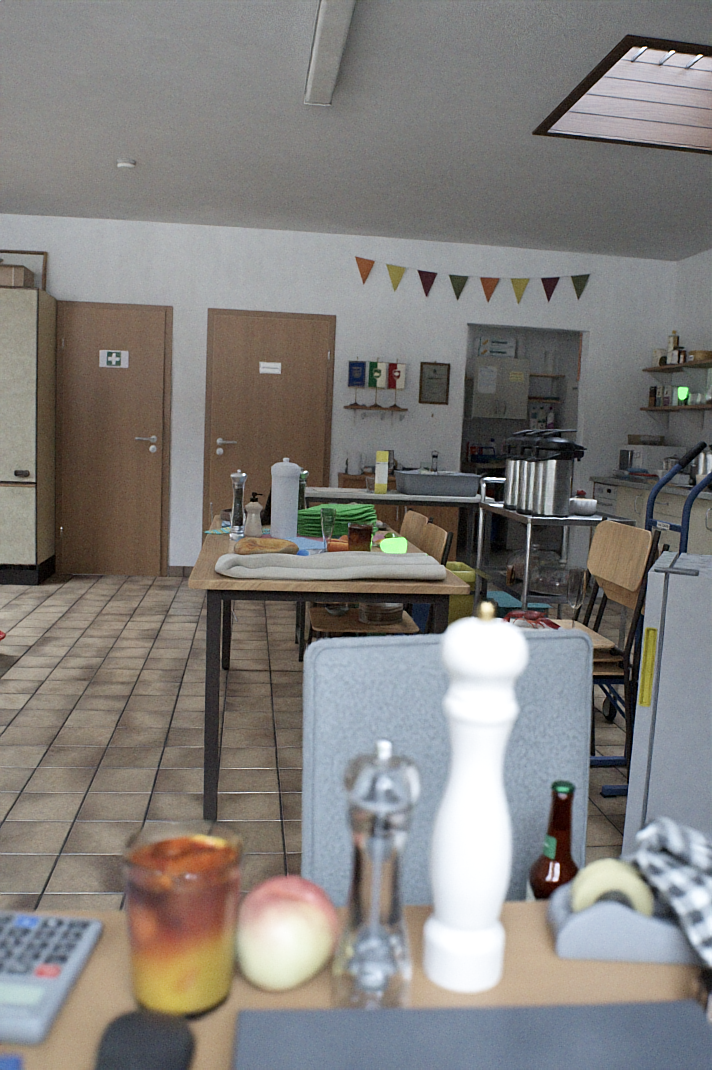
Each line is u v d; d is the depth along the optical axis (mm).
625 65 4052
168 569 6625
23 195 5633
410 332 6633
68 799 2638
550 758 1208
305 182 5138
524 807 1199
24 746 3049
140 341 6364
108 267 6301
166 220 6237
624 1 2791
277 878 670
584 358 6906
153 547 6565
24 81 3687
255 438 6557
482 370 9080
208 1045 580
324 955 640
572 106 3709
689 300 6612
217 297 6424
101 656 4287
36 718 3346
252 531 3322
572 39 3097
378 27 3085
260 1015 574
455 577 2618
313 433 6606
